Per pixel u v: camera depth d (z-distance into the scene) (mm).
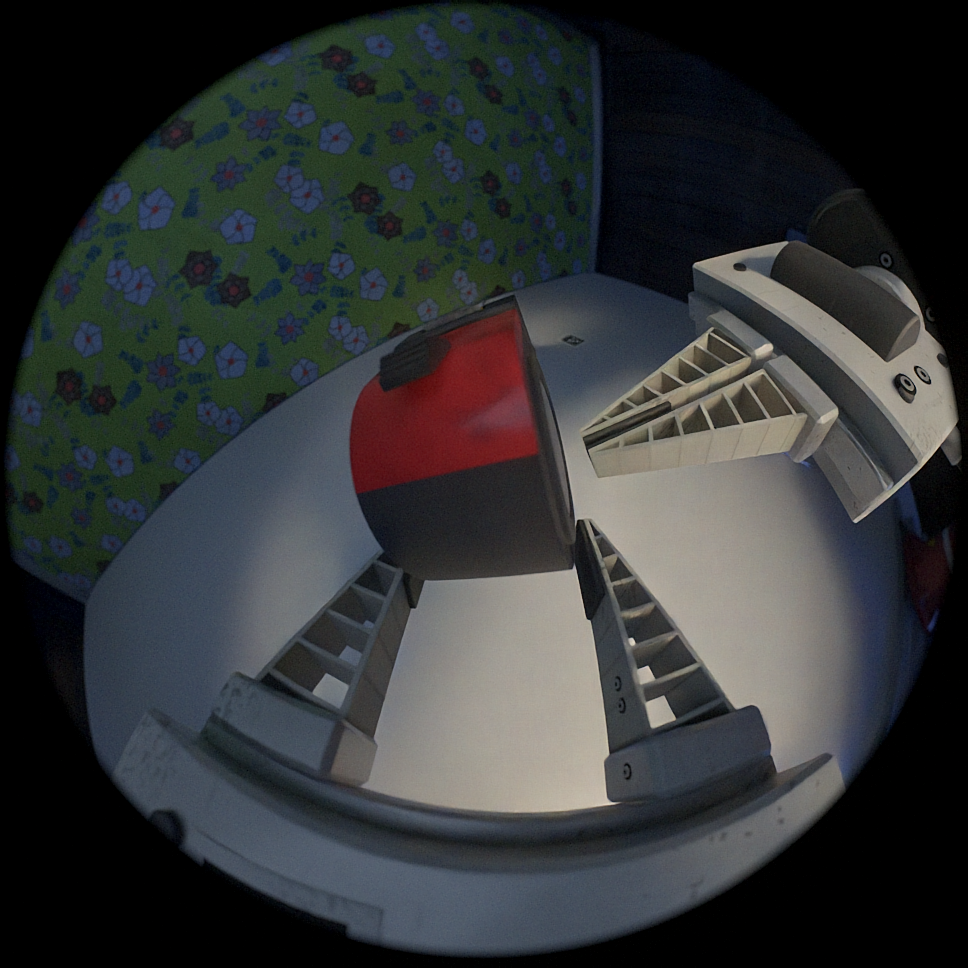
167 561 276
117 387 202
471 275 592
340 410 430
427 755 161
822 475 264
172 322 237
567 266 770
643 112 527
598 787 130
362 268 425
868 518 196
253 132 123
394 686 198
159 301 200
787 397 52
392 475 52
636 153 769
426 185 372
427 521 52
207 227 190
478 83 218
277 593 252
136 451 275
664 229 1030
